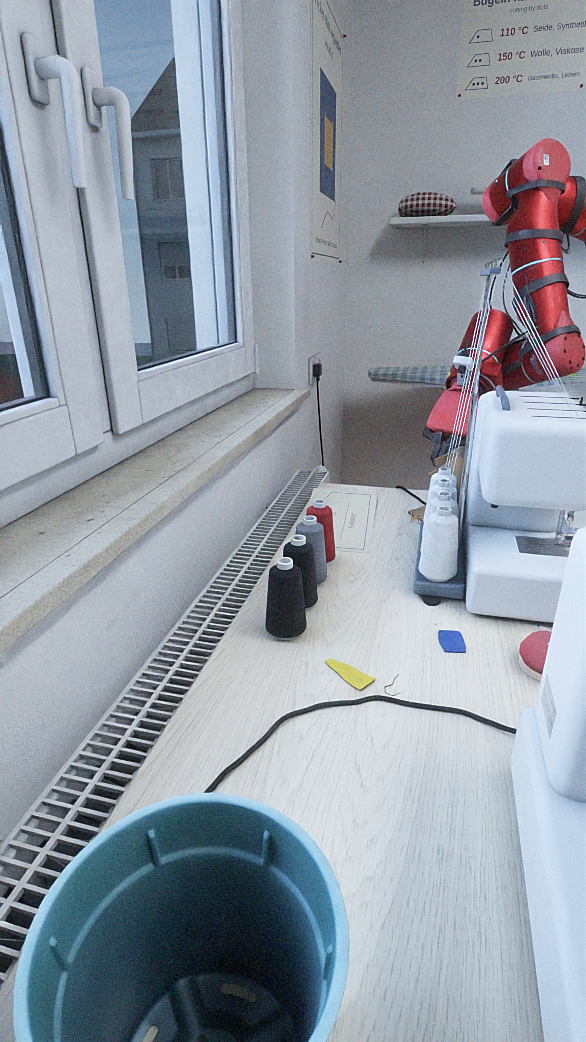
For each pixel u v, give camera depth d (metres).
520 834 0.469
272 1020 0.363
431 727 0.611
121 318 0.880
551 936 0.351
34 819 0.562
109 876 0.327
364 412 2.431
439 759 0.570
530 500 0.765
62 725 0.661
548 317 1.135
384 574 0.933
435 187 2.026
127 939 0.343
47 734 0.634
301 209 1.479
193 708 0.644
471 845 0.481
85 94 0.736
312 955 0.314
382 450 2.479
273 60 1.288
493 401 0.864
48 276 0.709
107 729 0.678
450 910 0.431
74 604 0.662
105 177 0.803
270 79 1.305
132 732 0.666
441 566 0.828
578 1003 0.305
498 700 0.649
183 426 1.176
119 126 0.746
